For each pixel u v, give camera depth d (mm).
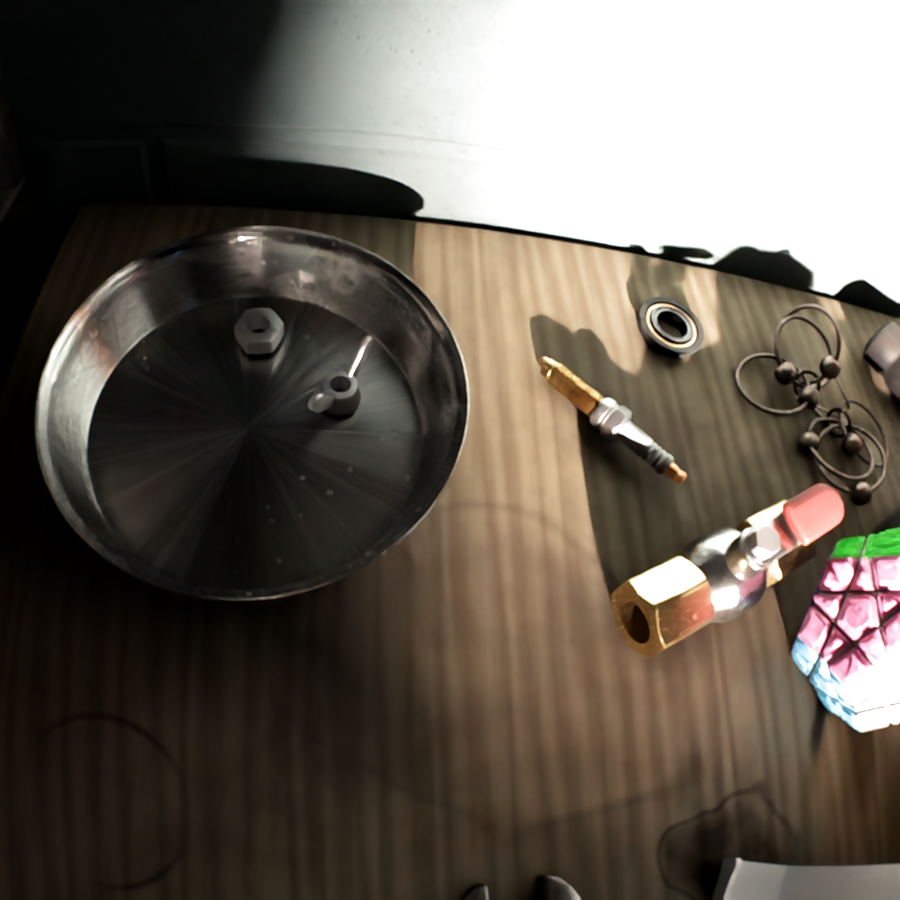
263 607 230
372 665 227
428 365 259
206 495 234
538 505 268
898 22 214
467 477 269
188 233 309
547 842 204
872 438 303
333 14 241
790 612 263
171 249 251
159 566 218
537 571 254
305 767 205
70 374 226
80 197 314
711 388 316
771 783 224
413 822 201
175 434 243
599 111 285
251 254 267
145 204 316
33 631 207
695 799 218
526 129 296
